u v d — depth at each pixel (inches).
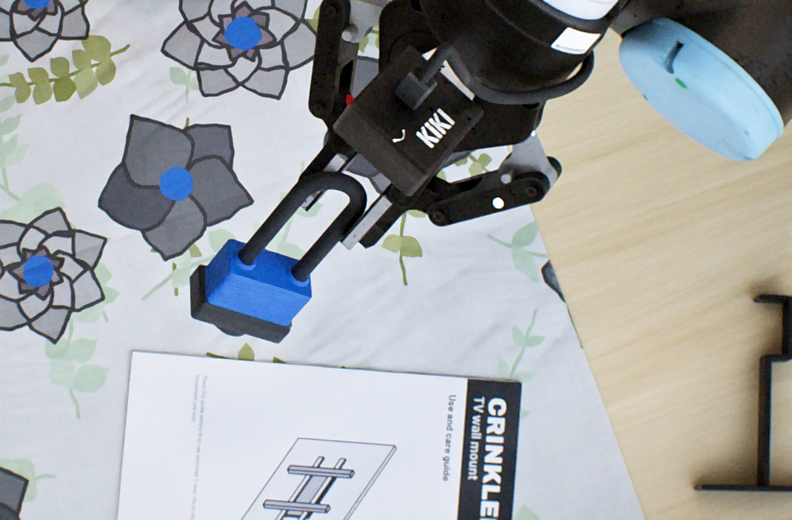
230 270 36.04
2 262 42.69
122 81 43.39
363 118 30.06
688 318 41.91
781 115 35.73
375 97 30.24
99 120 43.24
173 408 41.84
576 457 41.41
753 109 35.24
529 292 42.13
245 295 36.46
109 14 43.69
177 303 42.39
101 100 43.32
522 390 41.63
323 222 42.61
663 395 41.61
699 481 41.22
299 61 43.32
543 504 41.24
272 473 41.49
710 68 35.10
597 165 42.64
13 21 43.75
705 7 35.48
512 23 31.07
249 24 43.53
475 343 41.97
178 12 43.64
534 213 42.50
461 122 30.48
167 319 42.33
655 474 41.29
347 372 41.85
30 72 43.51
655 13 35.95
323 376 41.85
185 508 41.42
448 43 29.00
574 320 42.01
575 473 41.34
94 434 41.91
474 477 41.30
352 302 42.25
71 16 43.72
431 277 42.28
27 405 42.09
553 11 30.93
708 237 42.23
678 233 42.28
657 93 37.26
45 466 41.82
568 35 31.11
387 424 41.60
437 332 42.05
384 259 42.40
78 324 42.39
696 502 41.13
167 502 41.46
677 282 42.07
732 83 35.07
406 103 30.28
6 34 43.70
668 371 41.71
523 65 31.50
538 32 31.06
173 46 43.50
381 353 42.01
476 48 31.52
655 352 41.80
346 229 35.64
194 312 36.70
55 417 42.02
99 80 43.41
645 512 41.14
